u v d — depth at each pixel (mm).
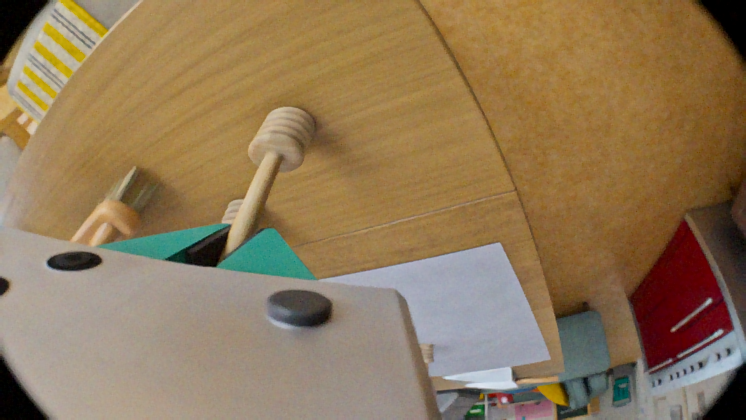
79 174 167
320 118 139
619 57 721
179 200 185
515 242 207
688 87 739
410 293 268
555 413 3938
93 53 103
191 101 130
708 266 1060
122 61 109
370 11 100
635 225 1341
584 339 1825
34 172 165
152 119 137
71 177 169
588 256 1562
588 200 1220
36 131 136
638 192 1162
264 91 128
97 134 142
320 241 213
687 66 679
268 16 100
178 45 107
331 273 246
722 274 952
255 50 112
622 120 898
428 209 184
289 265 71
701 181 1070
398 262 230
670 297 1429
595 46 710
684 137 905
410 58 115
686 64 674
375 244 213
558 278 1753
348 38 109
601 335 1796
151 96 126
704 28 548
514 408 4570
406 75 121
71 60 341
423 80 122
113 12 295
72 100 122
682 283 1302
